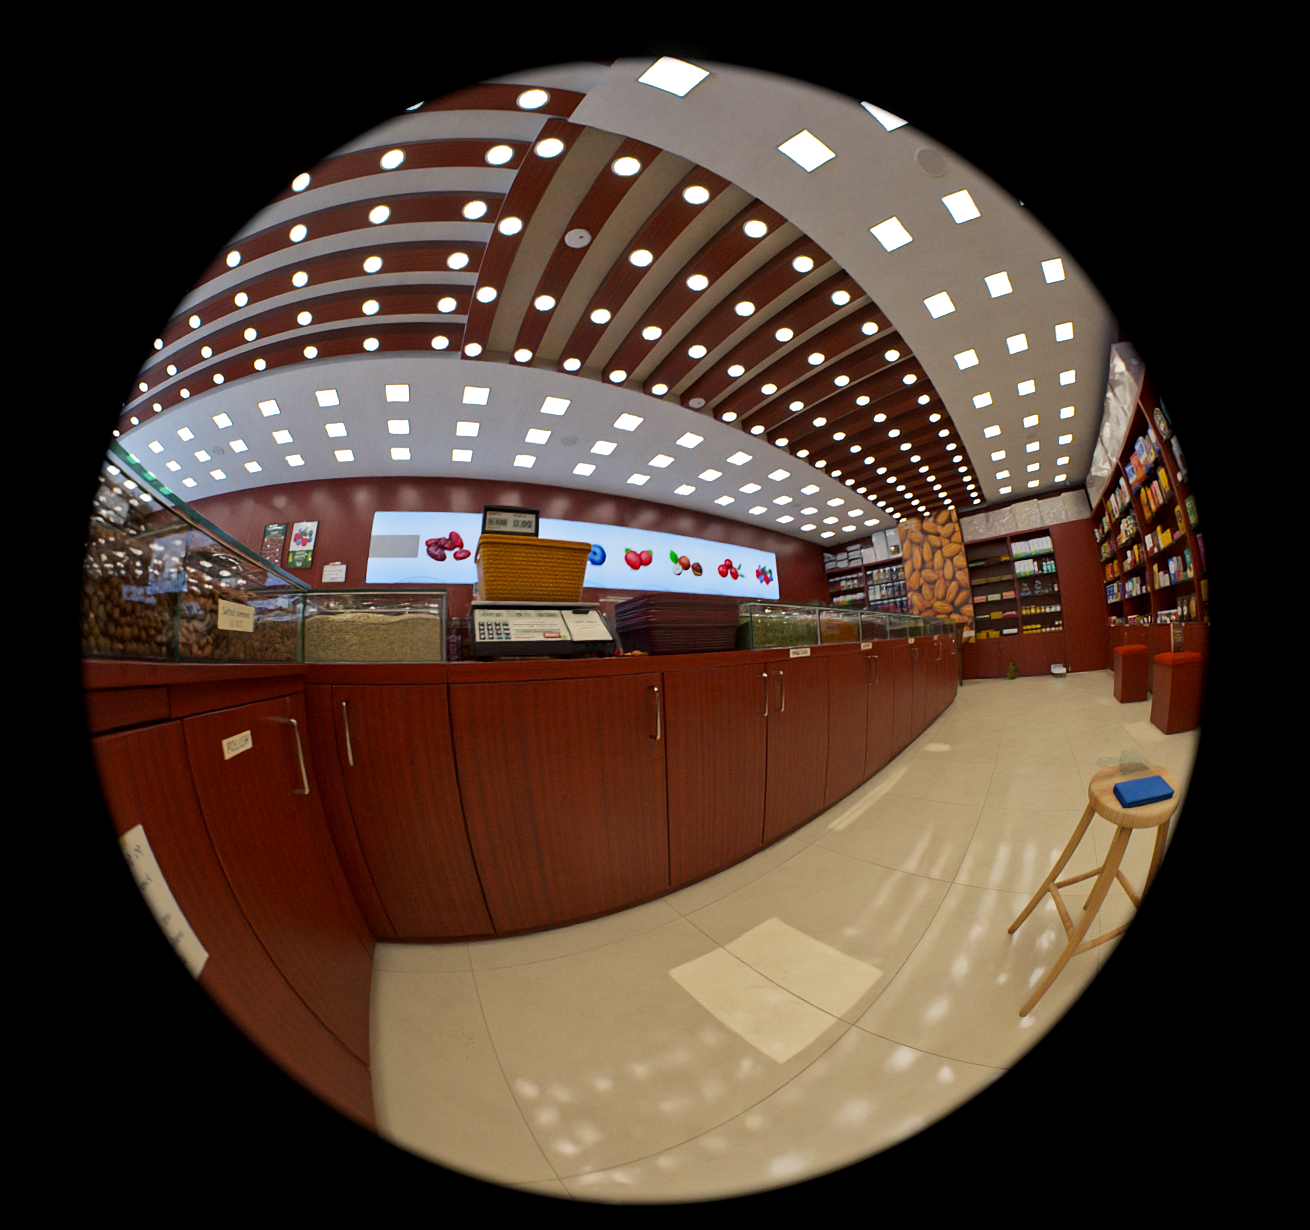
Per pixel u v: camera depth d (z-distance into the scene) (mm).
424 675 642
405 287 976
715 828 975
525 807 717
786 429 2947
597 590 4195
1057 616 2526
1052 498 2218
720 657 1028
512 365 1932
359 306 883
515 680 742
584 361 2015
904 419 2370
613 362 2090
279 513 2242
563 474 3756
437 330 1414
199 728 127
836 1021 289
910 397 1992
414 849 570
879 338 1550
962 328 965
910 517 4747
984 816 796
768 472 3810
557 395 2374
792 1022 329
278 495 2211
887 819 1112
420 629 664
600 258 1194
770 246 1020
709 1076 226
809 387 2249
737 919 751
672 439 3166
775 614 1520
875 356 1648
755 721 1082
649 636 993
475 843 646
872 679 1540
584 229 893
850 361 1845
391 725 593
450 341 1527
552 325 1727
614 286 1344
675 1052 303
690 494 4493
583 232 911
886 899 642
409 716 616
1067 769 658
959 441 2327
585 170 523
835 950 520
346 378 1425
